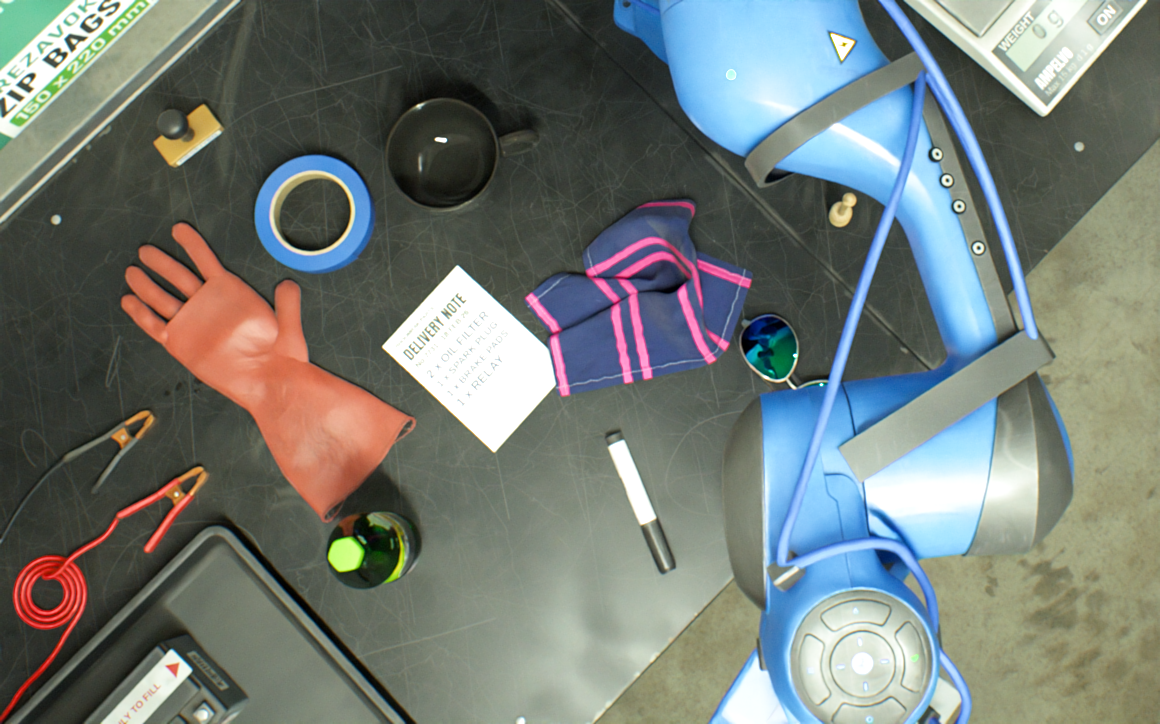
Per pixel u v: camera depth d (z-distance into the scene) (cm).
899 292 166.7
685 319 163.0
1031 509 87.1
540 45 172.5
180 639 158.3
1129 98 170.0
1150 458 248.9
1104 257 254.9
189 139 169.0
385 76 172.3
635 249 167.5
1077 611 244.9
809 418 88.8
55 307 168.4
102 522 164.2
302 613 158.7
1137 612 244.7
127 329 167.8
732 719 101.4
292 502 164.2
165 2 109.6
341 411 164.3
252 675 160.7
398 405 165.7
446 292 167.7
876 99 91.4
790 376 165.4
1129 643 243.9
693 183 169.3
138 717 151.2
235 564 162.8
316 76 172.4
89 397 166.6
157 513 164.3
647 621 161.2
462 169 169.5
